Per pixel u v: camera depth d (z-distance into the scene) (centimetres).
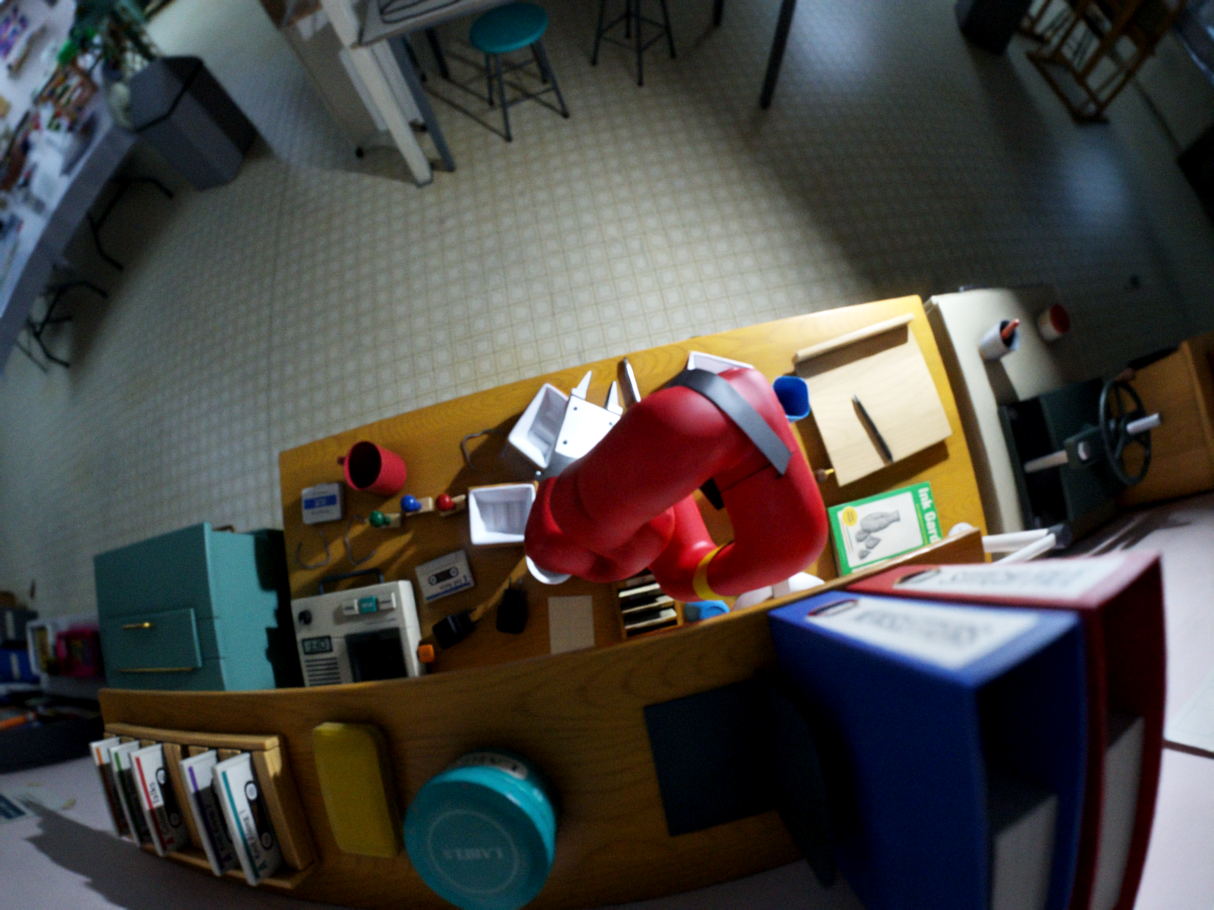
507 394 89.8
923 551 33.2
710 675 32.6
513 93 194.7
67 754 51.8
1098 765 9.6
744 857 29.8
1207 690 16.0
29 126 167.5
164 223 202.6
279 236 189.4
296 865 28.0
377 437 89.9
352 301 179.1
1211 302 158.1
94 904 16.6
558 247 177.2
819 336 88.6
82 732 58.9
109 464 176.2
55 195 129.6
